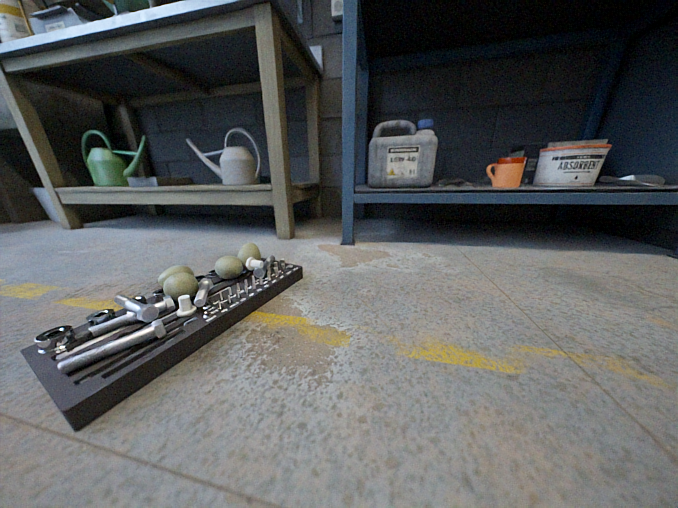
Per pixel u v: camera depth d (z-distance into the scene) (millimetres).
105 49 898
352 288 557
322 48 1233
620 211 937
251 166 1073
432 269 659
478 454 223
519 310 454
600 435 237
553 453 222
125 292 561
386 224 1278
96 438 243
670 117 792
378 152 843
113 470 216
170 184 1146
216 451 230
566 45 979
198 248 906
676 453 220
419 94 1206
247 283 518
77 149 1432
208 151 1593
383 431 244
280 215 964
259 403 278
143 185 1103
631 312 441
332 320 435
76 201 1223
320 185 1434
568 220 1250
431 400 277
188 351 353
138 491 201
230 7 740
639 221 867
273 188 929
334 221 1394
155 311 363
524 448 227
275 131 849
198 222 1452
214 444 236
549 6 809
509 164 780
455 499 192
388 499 193
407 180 859
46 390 277
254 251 575
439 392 287
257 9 729
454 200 766
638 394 279
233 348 368
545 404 269
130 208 1757
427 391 289
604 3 800
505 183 802
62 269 717
